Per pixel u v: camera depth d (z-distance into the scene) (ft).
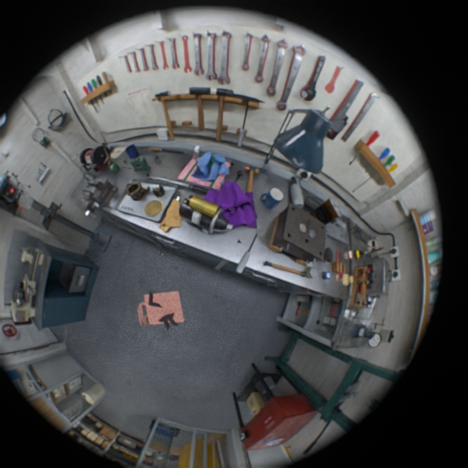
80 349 3.315
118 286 4.442
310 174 1.814
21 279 1.372
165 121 1.917
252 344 3.734
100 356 3.367
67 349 3.131
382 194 0.864
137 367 3.386
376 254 1.495
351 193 1.492
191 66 0.713
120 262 4.732
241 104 1.219
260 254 1.834
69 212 3.419
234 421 2.178
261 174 2.298
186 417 2.385
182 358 3.626
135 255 4.809
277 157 1.953
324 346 1.837
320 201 2.131
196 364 3.542
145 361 3.517
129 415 2.022
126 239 5.017
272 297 4.242
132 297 4.327
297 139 0.502
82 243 4.574
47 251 2.130
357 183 1.217
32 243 1.900
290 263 1.778
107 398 2.342
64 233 3.426
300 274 1.653
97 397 1.825
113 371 3.166
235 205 1.893
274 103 1.006
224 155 2.426
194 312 4.185
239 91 1.024
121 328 3.924
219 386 3.152
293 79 0.462
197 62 0.617
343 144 0.891
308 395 1.045
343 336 1.240
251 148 2.028
